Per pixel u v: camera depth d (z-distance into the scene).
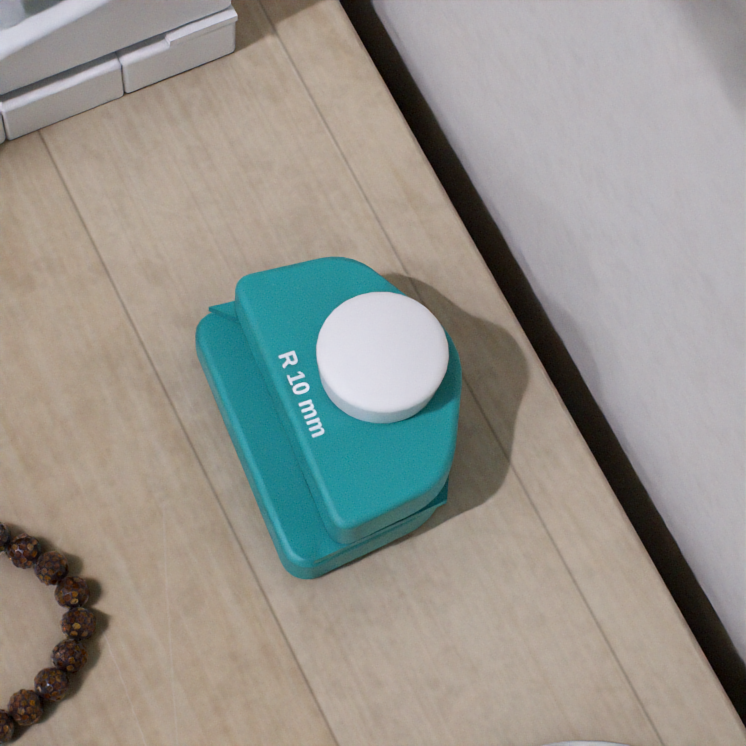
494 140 0.503
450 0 0.492
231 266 0.494
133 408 0.479
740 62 0.365
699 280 0.421
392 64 0.555
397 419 0.449
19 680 0.452
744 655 0.485
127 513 0.469
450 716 0.455
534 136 0.476
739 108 0.372
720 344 0.424
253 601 0.463
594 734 0.456
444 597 0.466
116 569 0.463
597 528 0.475
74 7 0.472
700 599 0.498
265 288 0.462
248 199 0.501
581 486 0.478
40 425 0.476
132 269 0.492
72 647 0.448
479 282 0.497
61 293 0.489
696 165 0.399
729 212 0.394
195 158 0.505
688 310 0.432
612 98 0.425
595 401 0.511
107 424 0.477
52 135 0.505
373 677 0.458
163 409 0.479
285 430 0.461
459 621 0.464
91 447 0.474
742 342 0.413
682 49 0.384
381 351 0.444
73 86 0.494
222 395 0.469
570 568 0.470
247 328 0.463
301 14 0.523
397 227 0.501
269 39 0.519
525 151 0.486
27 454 0.473
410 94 0.551
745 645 0.482
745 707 0.499
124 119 0.508
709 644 0.505
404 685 0.457
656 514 0.503
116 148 0.504
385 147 0.509
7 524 0.466
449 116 0.528
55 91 0.493
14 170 0.500
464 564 0.469
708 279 0.416
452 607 0.465
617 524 0.475
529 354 0.490
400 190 0.505
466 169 0.532
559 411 0.485
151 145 0.505
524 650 0.462
